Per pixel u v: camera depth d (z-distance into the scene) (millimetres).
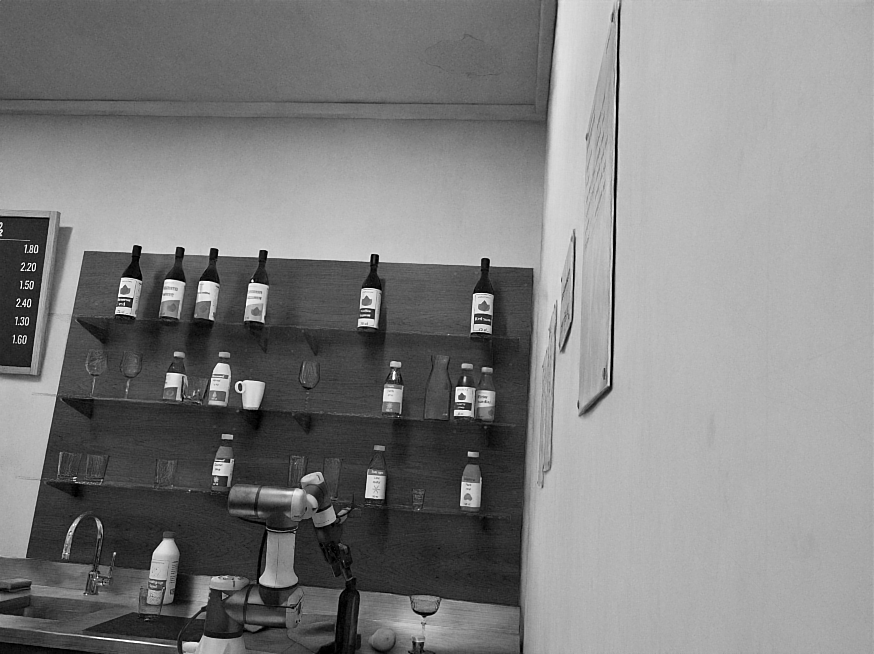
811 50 159
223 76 2768
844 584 131
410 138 2876
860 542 126
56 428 2739
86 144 3039
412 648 1950
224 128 2982
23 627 1987
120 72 2795
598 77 626
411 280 2715
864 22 134
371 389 2637
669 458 284
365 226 2812
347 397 2640
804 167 160
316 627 2135
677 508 266
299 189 2880
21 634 1965
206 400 2698
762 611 173
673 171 304
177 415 2697
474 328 2504
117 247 2912
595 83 703
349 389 2646
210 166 2949
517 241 2728
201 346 2749
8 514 2708
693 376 252
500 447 2538
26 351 2823
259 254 2676
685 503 254
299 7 2318
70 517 2654
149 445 2683
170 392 2614
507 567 2444
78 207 2974
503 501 2495
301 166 2902
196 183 2938
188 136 2992
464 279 2693
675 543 267
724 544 206
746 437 191
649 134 370
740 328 201
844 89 141
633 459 370
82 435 2721
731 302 211
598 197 574
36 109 3053
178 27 2475
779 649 161
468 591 2441
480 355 2620
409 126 2889
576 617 629
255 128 2965
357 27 2399
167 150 2988
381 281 2728
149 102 2992
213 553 2566
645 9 404
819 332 148
